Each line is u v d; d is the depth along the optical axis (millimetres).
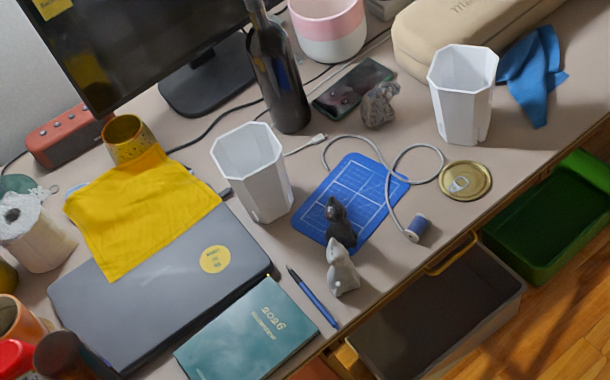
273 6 1355
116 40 1182
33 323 1043
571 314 1716
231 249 1100
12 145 1380
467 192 1106
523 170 1111
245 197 1080
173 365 1026
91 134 1312
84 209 1197
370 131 1223
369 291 1036
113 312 1073
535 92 1182
